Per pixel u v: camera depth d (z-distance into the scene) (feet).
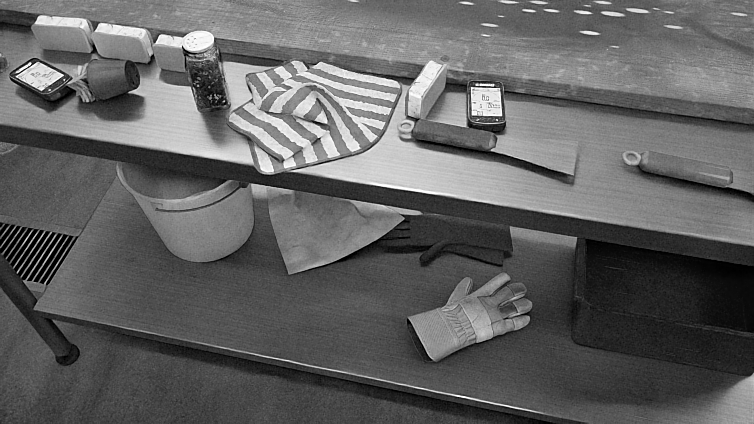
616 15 3.204
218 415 5.009
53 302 4.686
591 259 4.847
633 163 2.678
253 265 4.864
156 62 3.174
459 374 4.311
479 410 5.010
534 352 4.403
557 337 4.470
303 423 4.963
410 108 2.866
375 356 4.398
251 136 2.802
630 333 4.146
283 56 3.140
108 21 3.229
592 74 2.941
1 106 2.991
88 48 3.195
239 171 2.806
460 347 4.333
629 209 2.579
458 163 2.741
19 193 6.416
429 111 2.938
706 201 2.599
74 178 6.530
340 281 4.769
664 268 4.791
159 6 3.302
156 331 4.533
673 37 3.100
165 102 2.995
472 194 2.635
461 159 2.755
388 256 4.900
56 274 4.834
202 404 5.064
